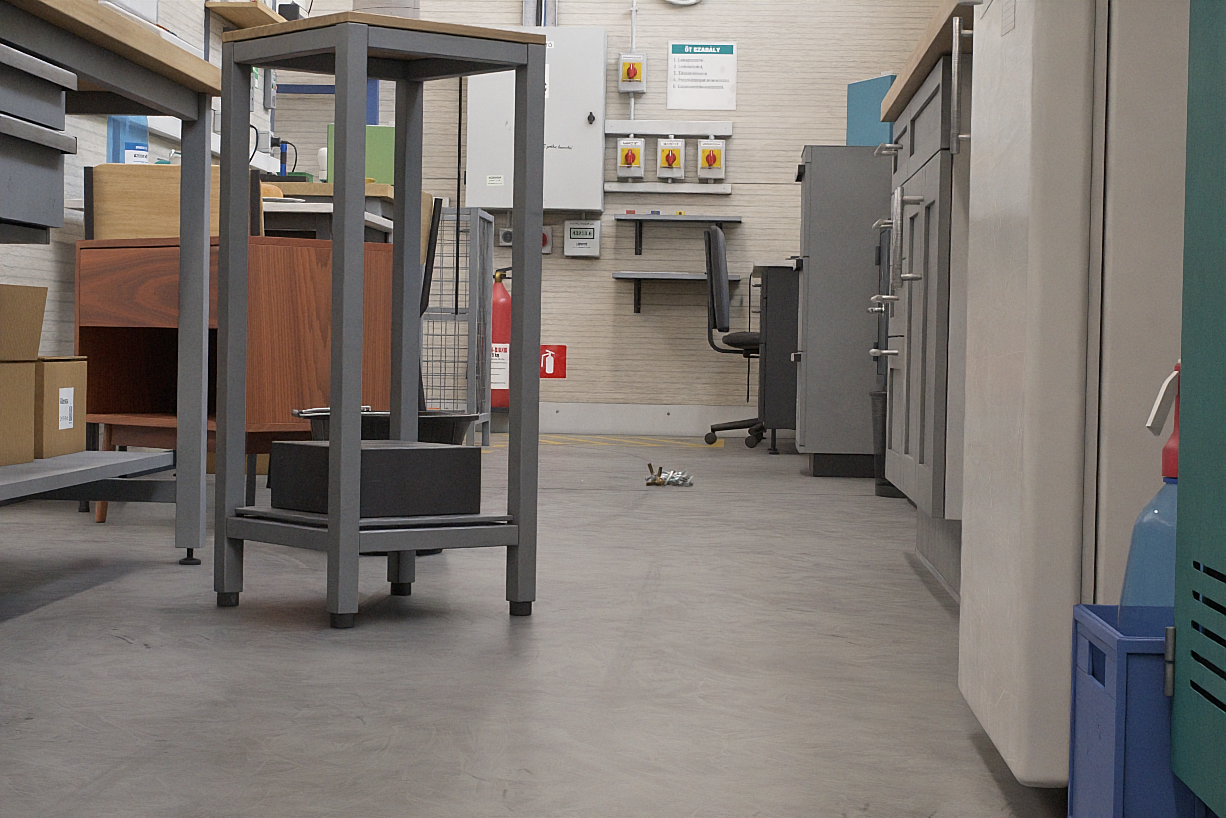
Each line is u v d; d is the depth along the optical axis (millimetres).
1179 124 2018
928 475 3768
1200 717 1661
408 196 3827
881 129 7767
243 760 2328
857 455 7657
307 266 4928
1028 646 2037
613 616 3620
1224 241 1613
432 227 6469
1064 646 2034
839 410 7646
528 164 3576
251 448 4921
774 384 9157
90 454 4172
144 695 2735
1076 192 2024
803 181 7820
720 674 3003
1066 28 2021
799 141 10800
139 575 4098
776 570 4417
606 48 10815
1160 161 2020
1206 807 1776
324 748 2405
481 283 9180
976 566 2410
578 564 4460
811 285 7641
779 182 10810
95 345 5253
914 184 4198
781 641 3352
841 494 6754
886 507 6237
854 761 2389
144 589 3874
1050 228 2026
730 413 10834
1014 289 2131
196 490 4295
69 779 2211
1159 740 1779
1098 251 2036
